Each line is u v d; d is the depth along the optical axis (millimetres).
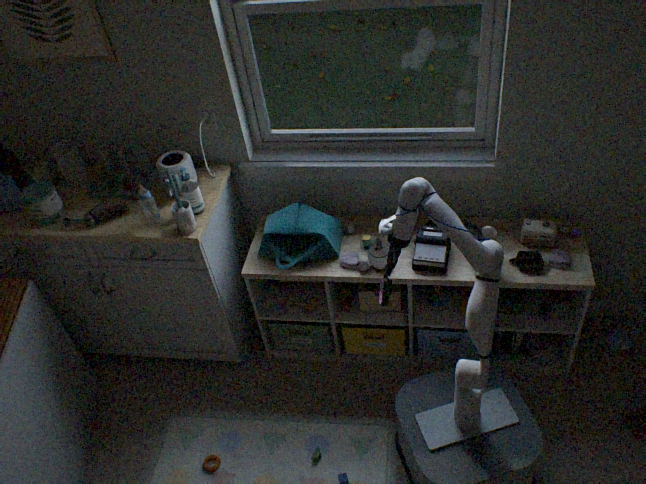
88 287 2590
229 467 2530
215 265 2450
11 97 2508
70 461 2476
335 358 2812
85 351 2946
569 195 2432
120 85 2386
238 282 2732
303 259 2433
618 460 2374
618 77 2059
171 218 2341
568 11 1931
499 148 2327
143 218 2360
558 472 2367
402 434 2314
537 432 2178
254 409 2725
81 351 2952
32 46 2307
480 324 1937
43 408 2324
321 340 2766
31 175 2494
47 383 2383
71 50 2293
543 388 2637
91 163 2700
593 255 2636
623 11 1906
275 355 2890
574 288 2261
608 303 2820
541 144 2287
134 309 2653
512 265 2342
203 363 2942
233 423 2677
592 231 2544
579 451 2418
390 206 2615
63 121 2556
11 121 2598
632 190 2370
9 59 2357
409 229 2009
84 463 2597
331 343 2783
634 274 2678
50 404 2382
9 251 2497
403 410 2302
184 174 2204
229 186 2587
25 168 2715
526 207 2507
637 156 2261
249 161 2557
